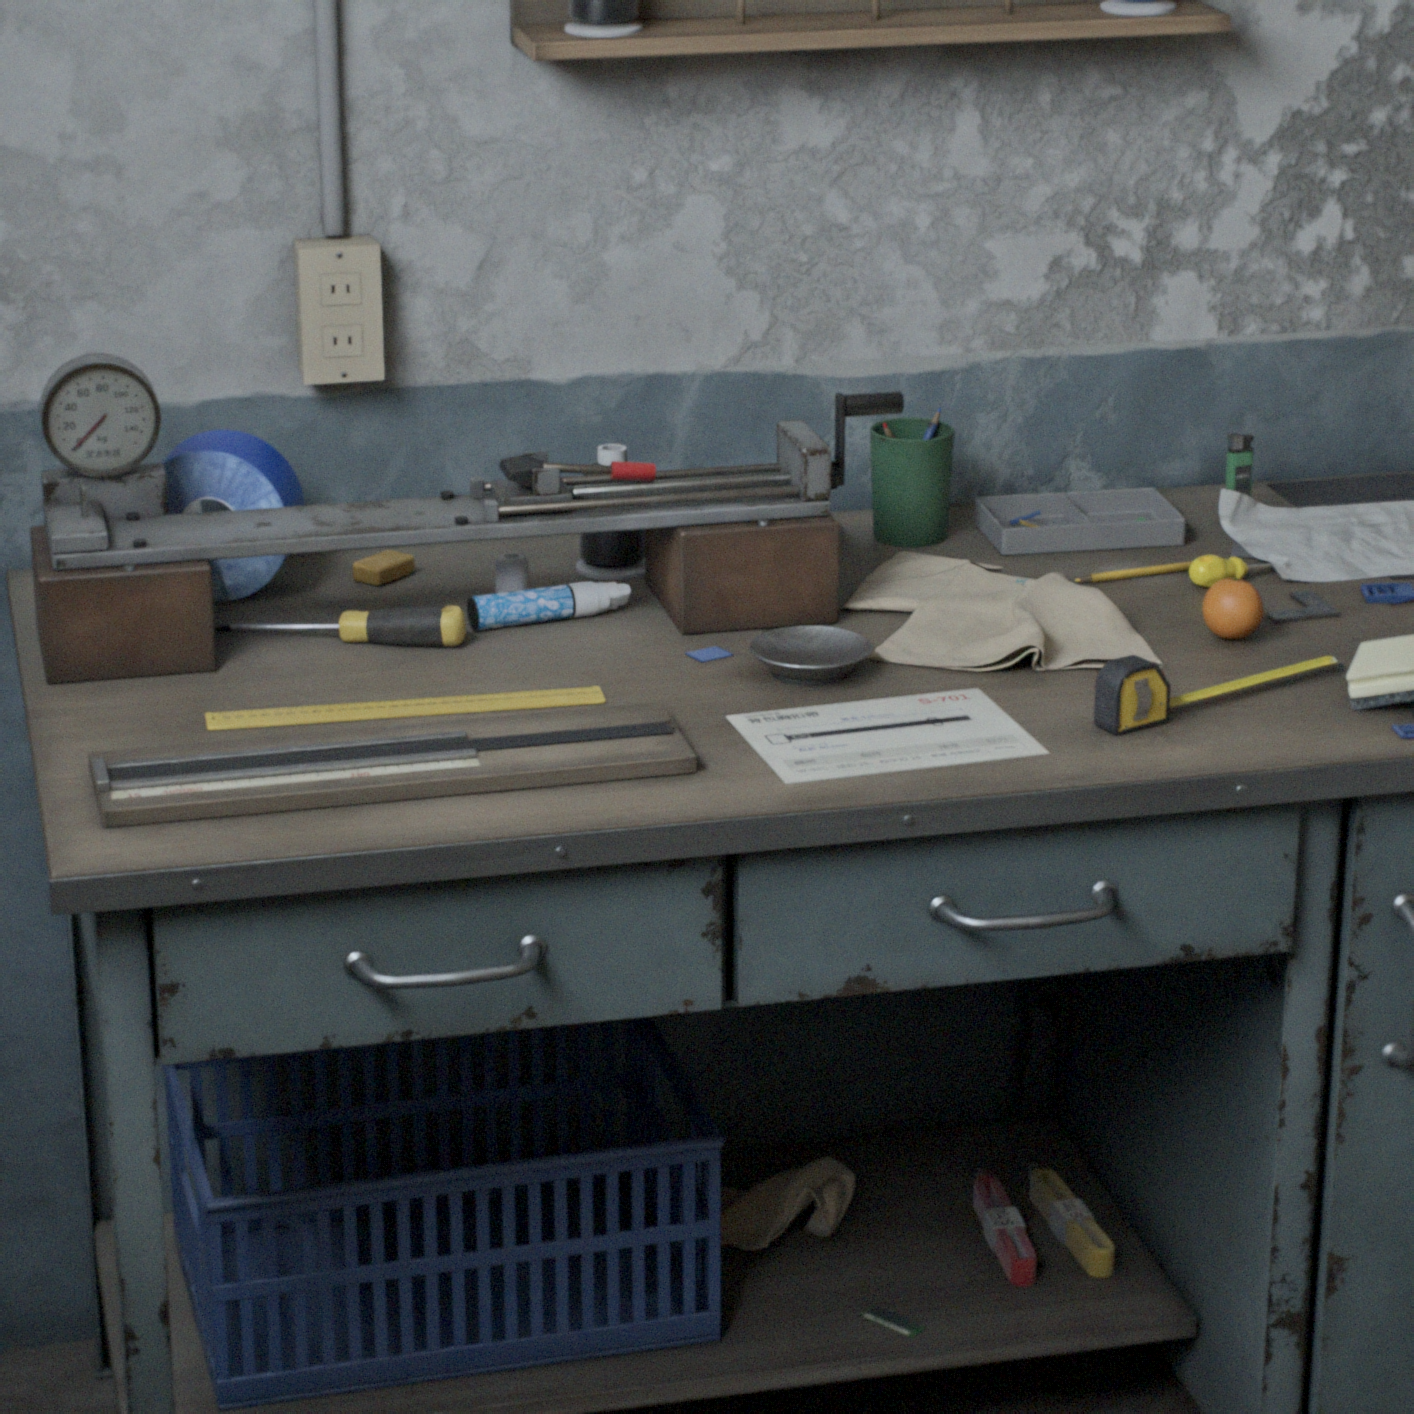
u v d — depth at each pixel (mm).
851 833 2572
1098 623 2903
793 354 3192
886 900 2624
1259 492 3296
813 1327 3092
